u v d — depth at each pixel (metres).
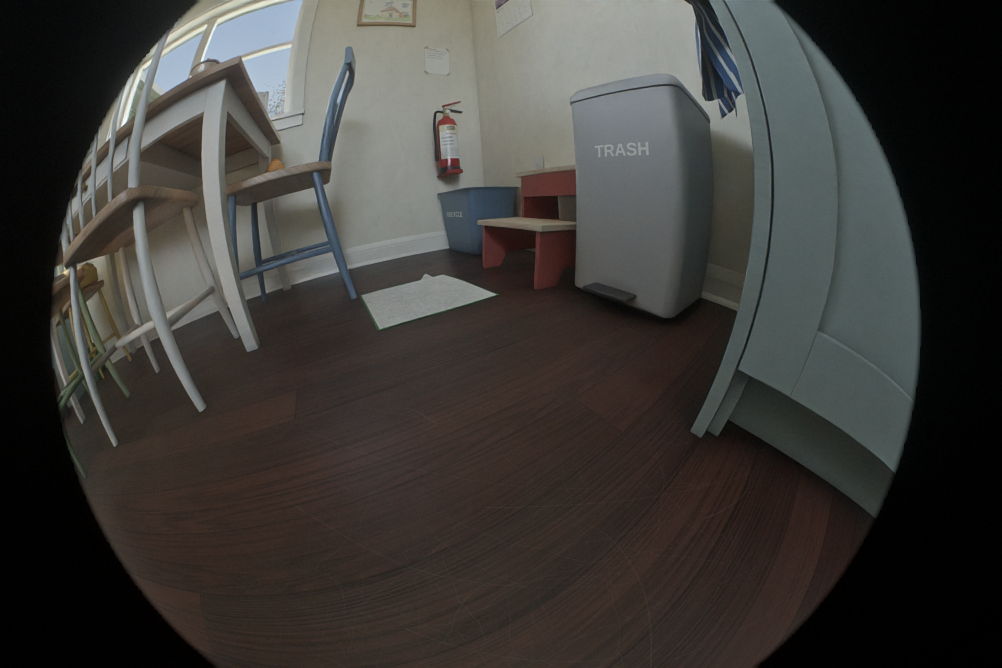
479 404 0.339
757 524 0.110
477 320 0.574
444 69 1.058
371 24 0.700
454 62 1.060
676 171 0.366
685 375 0.342
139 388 0.296
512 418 0.312
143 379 0.339
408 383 0.386
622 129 0.420
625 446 0.251
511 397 0.347
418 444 0.280
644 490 0.197
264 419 0.300
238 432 0.266
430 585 0.138
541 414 0.314
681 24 0.257
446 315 0.609
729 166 0.433
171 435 0.214
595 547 0.158
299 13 0.460
